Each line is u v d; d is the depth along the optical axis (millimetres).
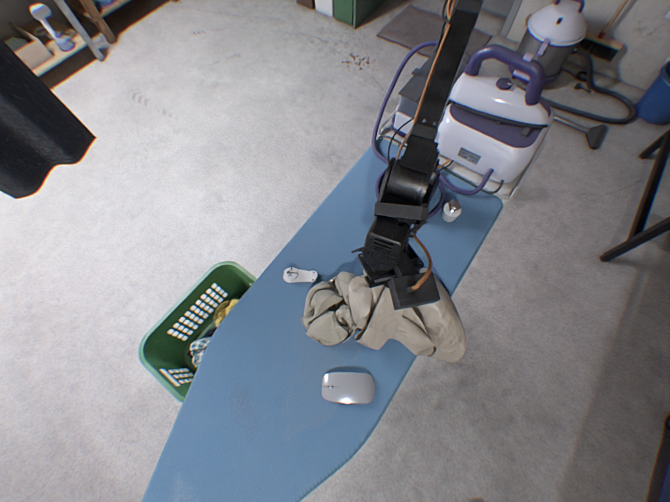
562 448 1409
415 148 466
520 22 2436
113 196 1994
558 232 1845
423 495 1347
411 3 2780
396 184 471
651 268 1747
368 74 2417
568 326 1625
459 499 1339
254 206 1949
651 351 1570
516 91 790
